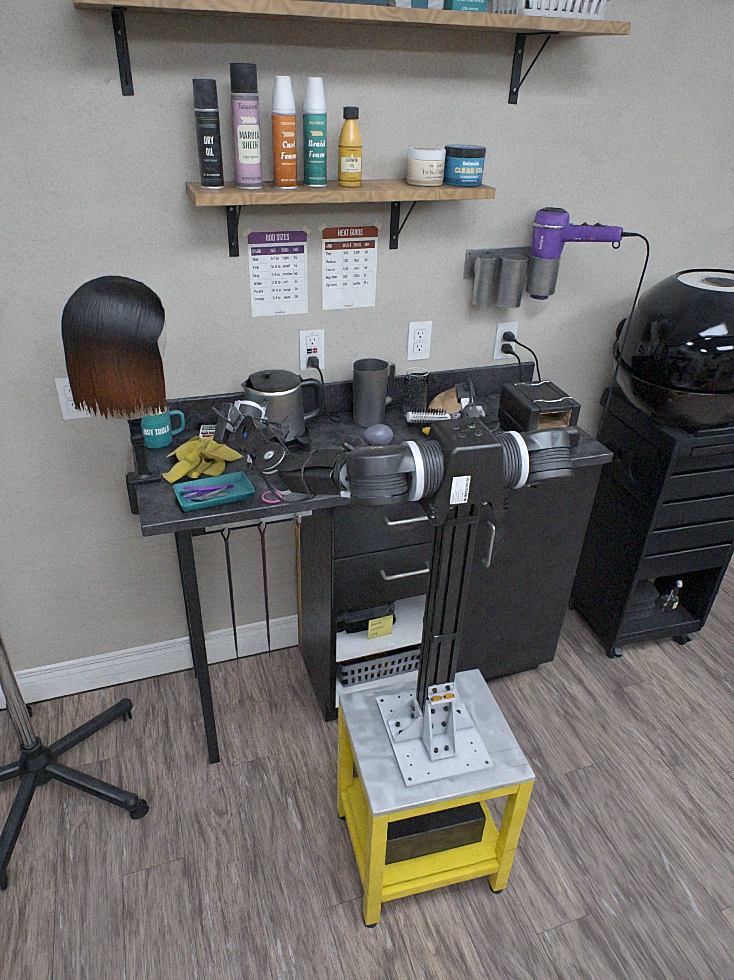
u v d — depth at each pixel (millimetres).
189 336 1744
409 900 1695
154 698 2202
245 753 2039
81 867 1738
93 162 1481
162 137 1499
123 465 1868
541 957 1596
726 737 2145
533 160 1801
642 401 2118
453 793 1427
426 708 1468
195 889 1701
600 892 1727
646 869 1781
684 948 1623
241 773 1981
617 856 1808
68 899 1671
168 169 1535
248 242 1671
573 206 1907
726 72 1850
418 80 1609
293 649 2405
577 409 1791
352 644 1996
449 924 1651
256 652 2373
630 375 1937
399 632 2044
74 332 1358
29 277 1556
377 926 1642
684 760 2068
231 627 2297
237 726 2120
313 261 1749
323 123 1491
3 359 1628
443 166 1616
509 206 1846
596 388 2278
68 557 1959
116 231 1565
